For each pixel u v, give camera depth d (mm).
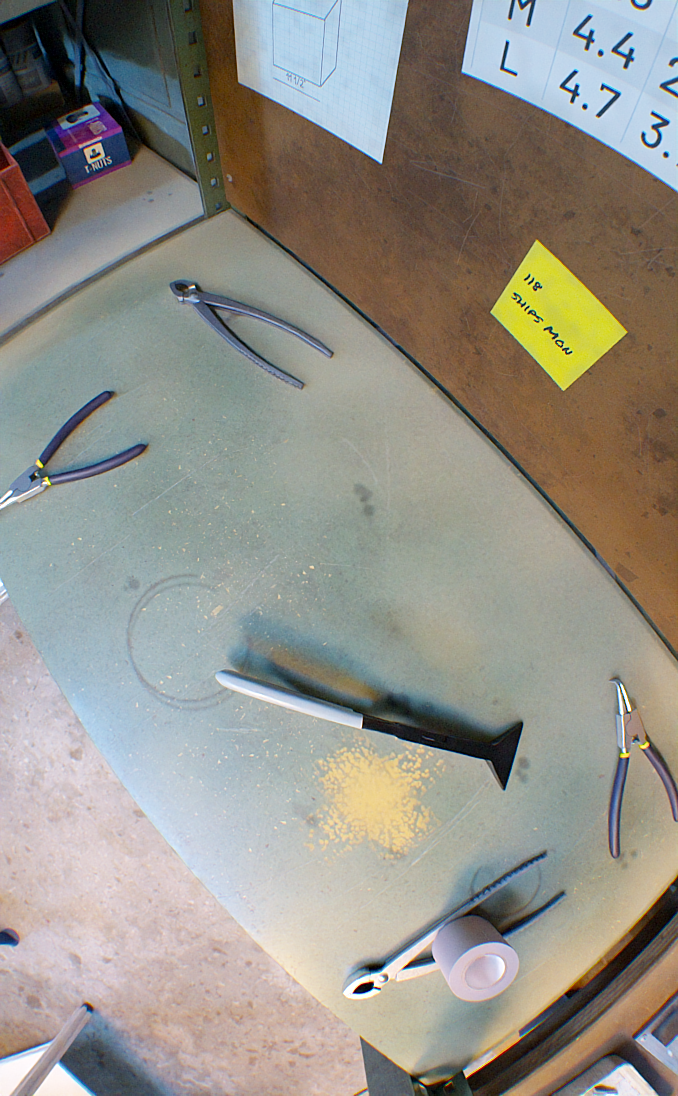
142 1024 809
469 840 333
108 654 375
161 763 349
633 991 243
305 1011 852
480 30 172
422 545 412
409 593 399
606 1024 233
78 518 413
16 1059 574
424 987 287
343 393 459
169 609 390
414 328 423
